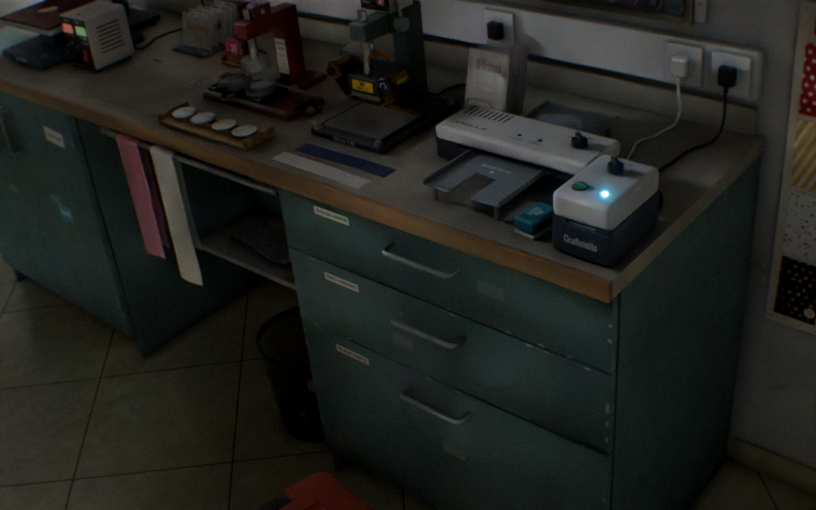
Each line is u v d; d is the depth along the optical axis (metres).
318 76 2.413
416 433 2.172
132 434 2.724
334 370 2.273
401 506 2.409
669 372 1.908
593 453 1.812
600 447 1.791
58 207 2.883
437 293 1.891
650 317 1.743
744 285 2.133
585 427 1.793
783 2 1.800
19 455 2.681
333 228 2.013
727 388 2.263
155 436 2.709
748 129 1.959
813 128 1.872
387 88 1.999
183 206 2.466
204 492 2.506
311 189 1.963
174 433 2.714
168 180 2.447
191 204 2.999
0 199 3.181
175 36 2.855
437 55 2.428
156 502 2.487
